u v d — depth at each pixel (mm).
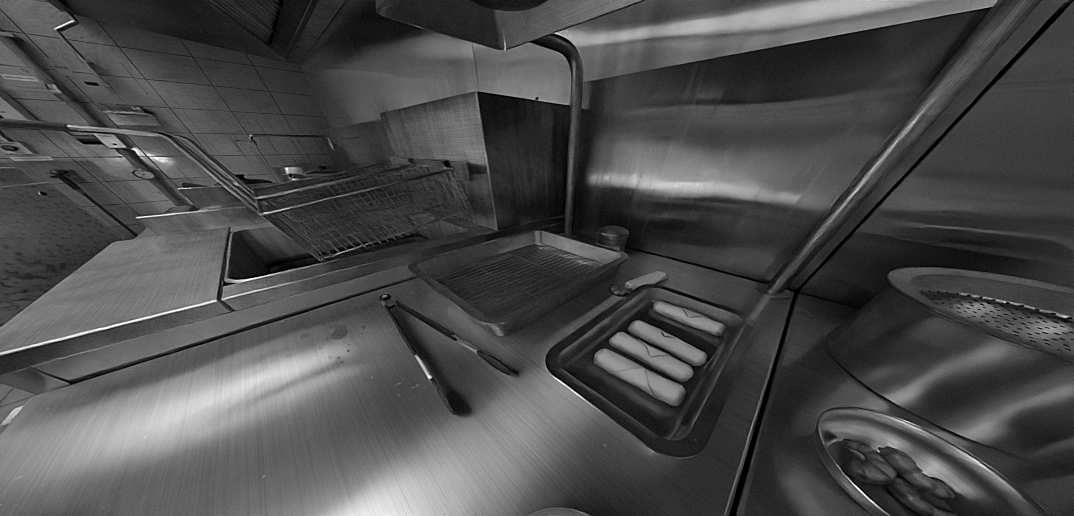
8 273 1114
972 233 304
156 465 204
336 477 197
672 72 417
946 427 230
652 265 552
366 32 1173
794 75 335
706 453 214
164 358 306
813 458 211
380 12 265
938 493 175
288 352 316
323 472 200
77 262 1292
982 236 301
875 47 287
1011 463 208
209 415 242
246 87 1971
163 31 1631
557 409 249
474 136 472
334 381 277
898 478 188
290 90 2126
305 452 213
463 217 671
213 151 2010
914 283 288
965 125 274
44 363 259
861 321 289
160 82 1727
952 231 313
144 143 1794
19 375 251
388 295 393
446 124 513
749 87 368
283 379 280
